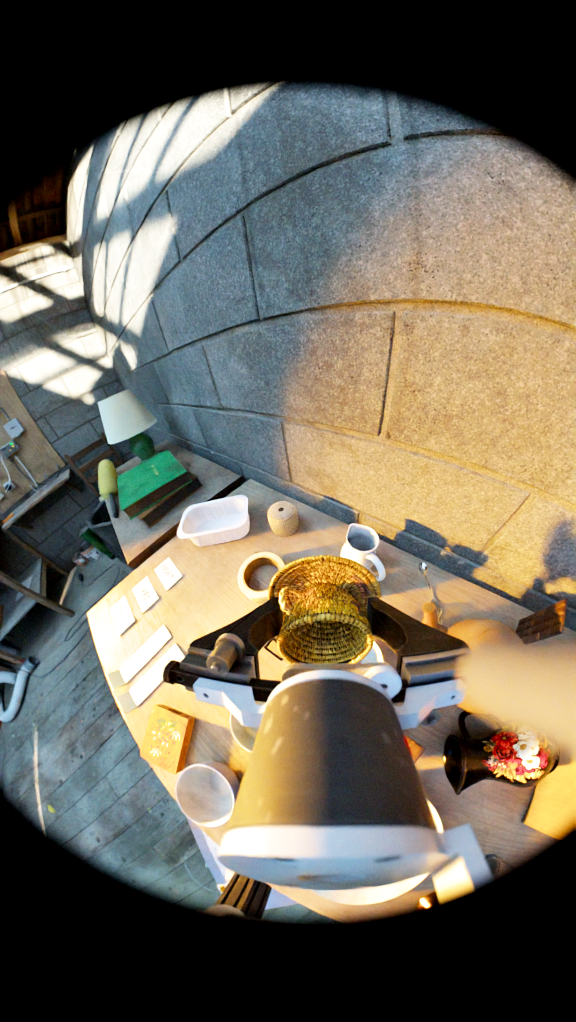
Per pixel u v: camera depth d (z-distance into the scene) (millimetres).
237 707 63
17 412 654
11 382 558
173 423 906
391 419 286
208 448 821
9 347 455
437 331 175
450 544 353
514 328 124
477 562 338
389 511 407
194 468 742
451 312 155
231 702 65
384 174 74
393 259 145
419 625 109
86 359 911
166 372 624
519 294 99
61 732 421
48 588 1097
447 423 236
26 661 593
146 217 203
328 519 512
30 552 918
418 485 326
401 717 56
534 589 272
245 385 431
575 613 216
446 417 233
